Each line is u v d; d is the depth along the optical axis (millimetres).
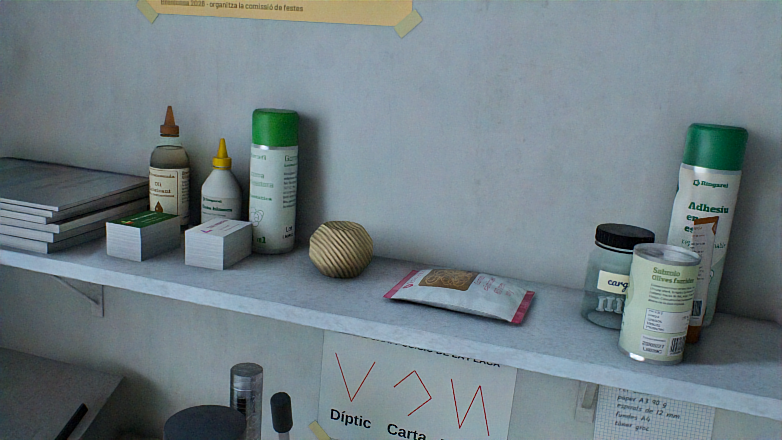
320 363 1083
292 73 996
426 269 910
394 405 1057
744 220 853
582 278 930
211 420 863
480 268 970
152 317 1165
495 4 890
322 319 790
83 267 881
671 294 694
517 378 988
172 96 1064
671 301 695
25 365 1157
